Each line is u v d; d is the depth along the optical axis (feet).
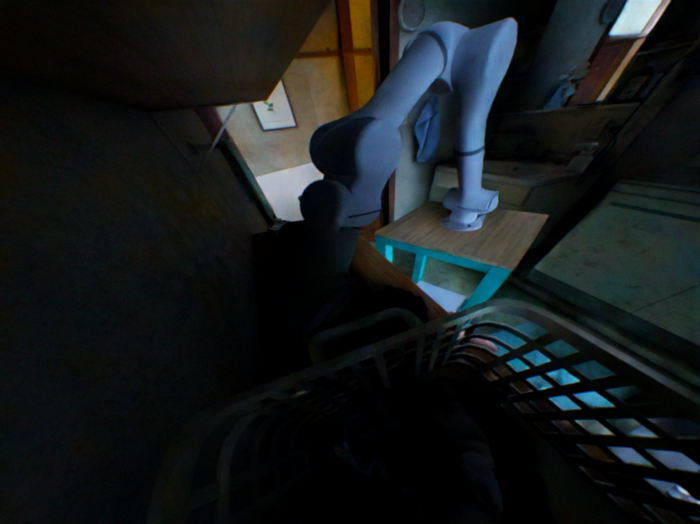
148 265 0.689
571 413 0.604
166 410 0.513
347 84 6.017
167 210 0.967
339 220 0.660
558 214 4.199
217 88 0.940
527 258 4.918
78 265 0.484
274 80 0.922
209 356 0.754
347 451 0.734
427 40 0.590
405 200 5.532
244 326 1.135
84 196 0.588
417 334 0.548
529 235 1.682
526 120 4.176
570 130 3.680
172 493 0.353
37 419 0.320
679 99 2.682
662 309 2.586
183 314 0.733
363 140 0.534
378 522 0.461
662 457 2.082
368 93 6.372
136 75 0.640
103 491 0.348
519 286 4.148
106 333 0.470
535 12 3.289
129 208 0.735
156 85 0.774
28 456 0.296
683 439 0.413
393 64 3.267
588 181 3.616
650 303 2.658
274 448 0.625
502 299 0.613
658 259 2.425
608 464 0.565
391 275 1.589
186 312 0.752
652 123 2.937
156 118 1.366
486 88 0.794
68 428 0.345
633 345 2.904
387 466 0.709
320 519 0.490
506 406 0.823
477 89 0.802
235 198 2.634
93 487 0.340
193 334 0.732
